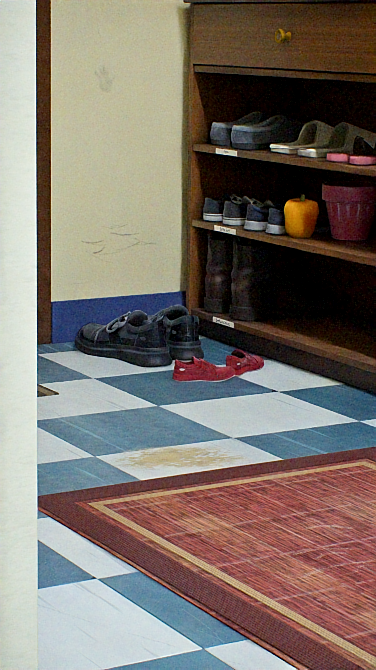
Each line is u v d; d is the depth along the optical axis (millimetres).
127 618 2162
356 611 2193
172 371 3714
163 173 4107
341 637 2098
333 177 4096
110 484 2793
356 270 4043
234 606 2200
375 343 3715
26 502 1233
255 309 3966
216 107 4074
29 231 1196
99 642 2077
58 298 4017
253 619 2152
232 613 2173
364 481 2824
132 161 4056
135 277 4118
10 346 1204
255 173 4166
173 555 2414
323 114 4111
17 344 1207
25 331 1208
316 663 2007
